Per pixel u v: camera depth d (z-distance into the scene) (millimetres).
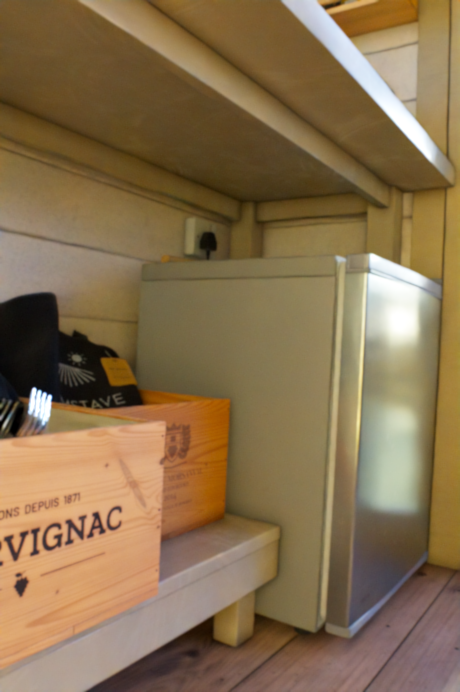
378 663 864
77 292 1145
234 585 832
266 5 630
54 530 528
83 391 1019
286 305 952
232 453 1003
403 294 1006
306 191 1400
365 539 914
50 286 1089
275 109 873
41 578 517
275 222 1564
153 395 1045
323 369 912
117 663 635
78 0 552
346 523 884
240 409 996
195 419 887
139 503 623
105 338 1214
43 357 917
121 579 604
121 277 1245
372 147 1068
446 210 1298
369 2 1294
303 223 1518
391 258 1310
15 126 956
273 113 868
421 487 1168
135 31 618
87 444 558
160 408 818
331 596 894
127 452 605
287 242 1543
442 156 1192
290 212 1481
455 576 1224
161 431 649
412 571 1145
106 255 1205
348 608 879
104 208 1195
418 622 1005
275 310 963
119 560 601
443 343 1295
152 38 640
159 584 688
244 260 1000
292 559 933
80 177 1137
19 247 1028
